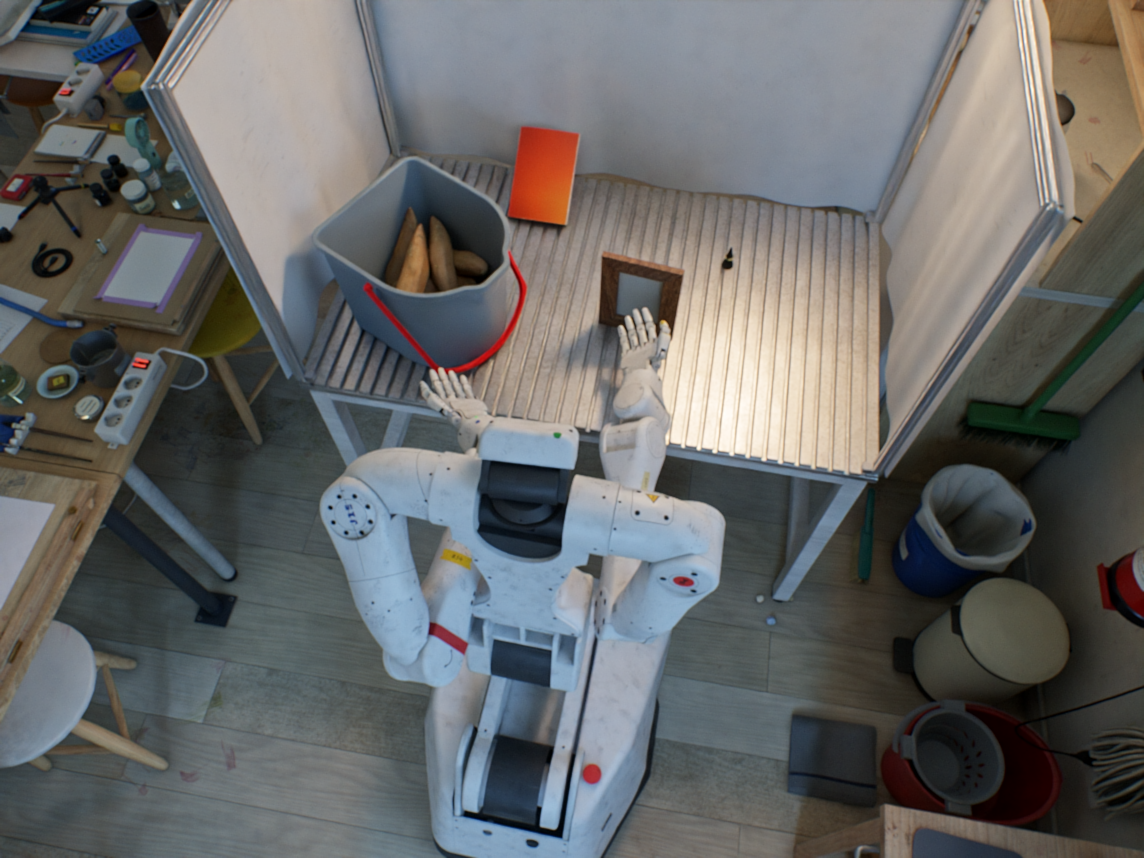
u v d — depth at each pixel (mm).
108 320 1890
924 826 1400
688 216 2029
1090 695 1953
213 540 2439
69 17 2414
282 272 1639
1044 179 1069
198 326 1935
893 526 2483
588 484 1132
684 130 1907
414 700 2215
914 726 2049
